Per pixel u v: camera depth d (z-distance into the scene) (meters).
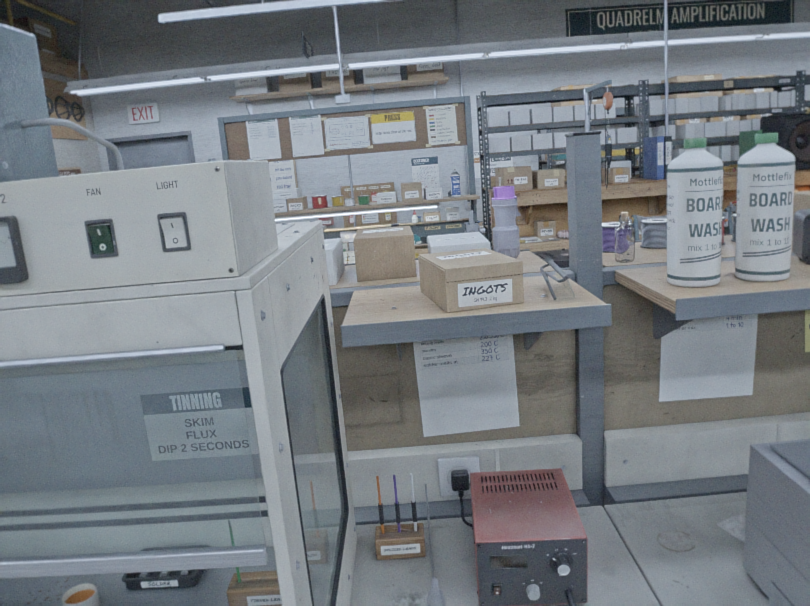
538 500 1.045
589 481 1.302
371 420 1.293
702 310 0.940
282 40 6.257
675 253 1.020
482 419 1.292
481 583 0.961
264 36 6.247
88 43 6.247
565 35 6.257
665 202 4.442
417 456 1.271
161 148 6.634
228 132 4.293
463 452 1.269
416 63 5.478
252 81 6.019
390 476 1.280
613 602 0.963
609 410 1.291
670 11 6.201
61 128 5.739
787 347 1.263
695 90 4.870
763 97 4.600
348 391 1.279
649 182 4.232
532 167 6.544
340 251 1.411
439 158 6.521
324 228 4.384
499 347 1.258
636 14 6.208
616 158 6.070
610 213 4.593
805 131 4.241
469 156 4.314
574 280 1.218
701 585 0.979
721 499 1.212
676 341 1.257
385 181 6.570
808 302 0.938
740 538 1.085
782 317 1.249
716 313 0.941
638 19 6.219
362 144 4.315
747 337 1.256
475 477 1.140
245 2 6.174
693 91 4.871
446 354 1.261
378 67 5.997
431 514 1.247
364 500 1.292
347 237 4.402
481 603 0.969
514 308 0.977
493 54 5.378
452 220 4.360
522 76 6.344
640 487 1.276
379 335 0.946
